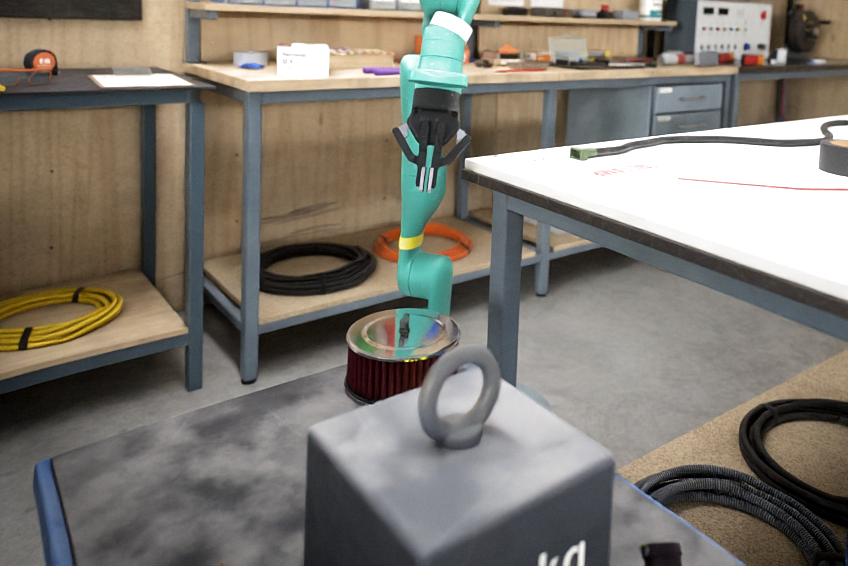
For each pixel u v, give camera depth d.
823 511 1.420
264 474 0.878
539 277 2.976
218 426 0.971
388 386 1.022
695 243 0.884
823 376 1.978
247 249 2.186
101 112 2.485
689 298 3.052
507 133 3.619
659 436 2.056
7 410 2.085
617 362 2.469
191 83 2.121
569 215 1.047
